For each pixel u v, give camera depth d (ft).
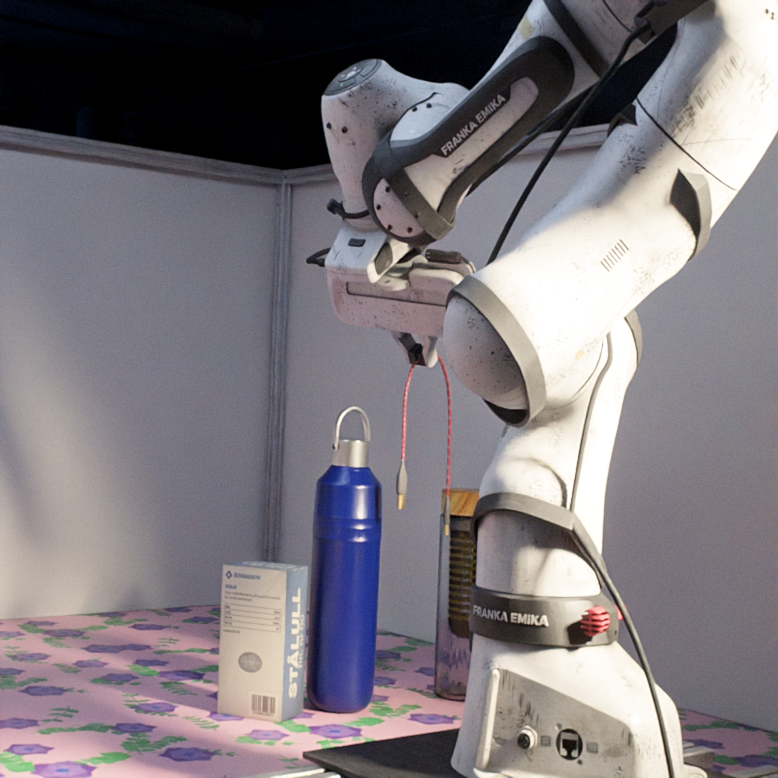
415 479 7.321
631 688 4.008
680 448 6.009
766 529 5.666
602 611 4.028
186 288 7.881
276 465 8.222
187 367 7.896
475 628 4.166
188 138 16.184
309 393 8.050
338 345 7.856
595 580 4.150
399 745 4.430
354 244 5.175
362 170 5.074
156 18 12.204
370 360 7.635
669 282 6.081
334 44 14.986
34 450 7.337
